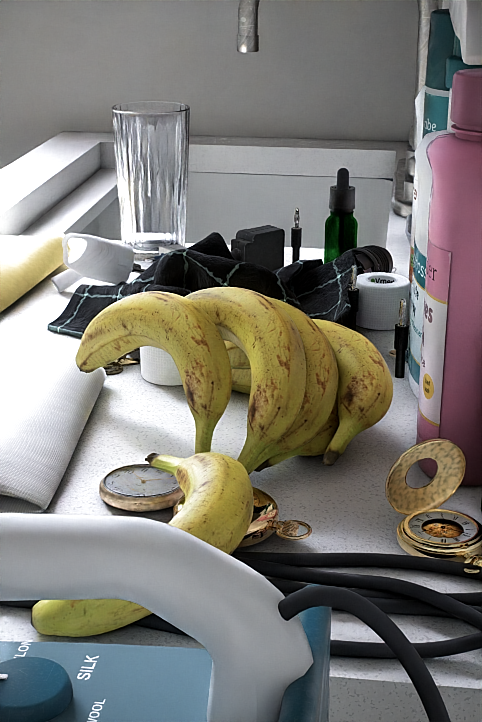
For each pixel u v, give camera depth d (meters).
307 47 1.705
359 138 1.739
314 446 0.722
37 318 0.978
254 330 0.715
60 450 0.714
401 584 0.572
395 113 1.720
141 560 0.395
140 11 1.719
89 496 0.684
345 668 0.531
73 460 0.728
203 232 1.733
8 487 0.662
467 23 0.728
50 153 1.626
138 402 0.814
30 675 0.435
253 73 1.728
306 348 0.733
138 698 0.436
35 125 1.796
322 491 0.692
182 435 0.764
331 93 1.723
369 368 0.734
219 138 1.739
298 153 1.679
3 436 0.717
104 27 1.734
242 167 1.696
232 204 1.715
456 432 0.685
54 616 0.545
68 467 0.719
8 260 1.046
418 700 0.524
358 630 0.559
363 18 1.682
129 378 0.855
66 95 1.775
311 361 0.725
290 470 0.717
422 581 0.600
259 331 0.711
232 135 1.762
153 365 0.839
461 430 0.684
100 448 0.745
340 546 0.632
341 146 1.686
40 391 0.773
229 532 0.574
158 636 0.554
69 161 1.576
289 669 0.401
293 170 1.688
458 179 0.644
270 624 0.399
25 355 0.897
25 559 0.399
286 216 1.710
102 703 0.432
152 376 0.843
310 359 0.726
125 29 1.731
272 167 1.690
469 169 0.643
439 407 0.685
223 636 0.397
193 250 0.943
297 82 1.724
